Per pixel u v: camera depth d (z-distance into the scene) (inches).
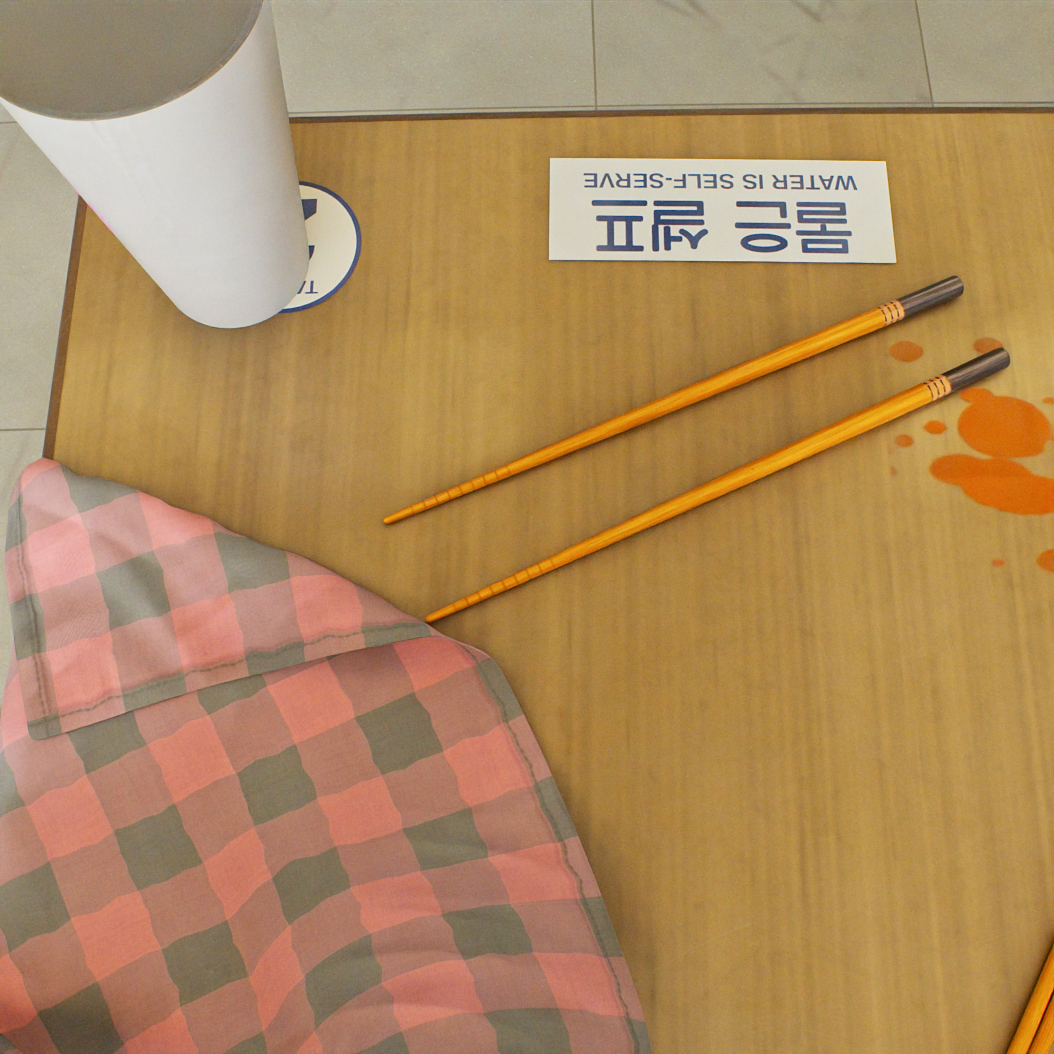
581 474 17.56
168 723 16.38
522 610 16.91
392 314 18.45
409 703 16.45
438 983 12.60
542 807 15.70
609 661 16.66
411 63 56.61
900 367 18.08
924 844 15.82
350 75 56.42
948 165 19.25
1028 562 17.07
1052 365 18.08
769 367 17.85
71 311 18.56
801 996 15.22
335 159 19.39
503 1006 12.38
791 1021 15.12
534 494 17.47
